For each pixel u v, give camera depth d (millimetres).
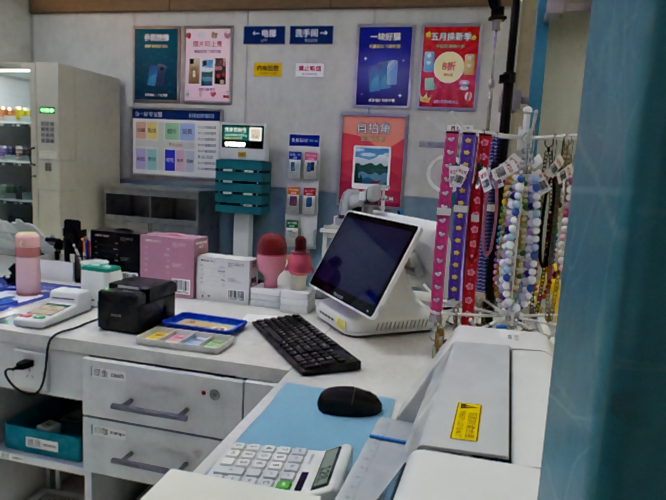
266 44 4591
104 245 1669
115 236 1654
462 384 558
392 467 623
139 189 4590
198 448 1150
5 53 4850
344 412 891
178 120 4858
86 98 4498
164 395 1154
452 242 930
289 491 599
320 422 872
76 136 4424
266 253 1538
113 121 4851
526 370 612
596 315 51
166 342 1177
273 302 1550
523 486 381
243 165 4471
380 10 4337
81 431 1412
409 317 1372
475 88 4225
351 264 1372
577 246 63
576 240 64
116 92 4857
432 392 575
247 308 1535
